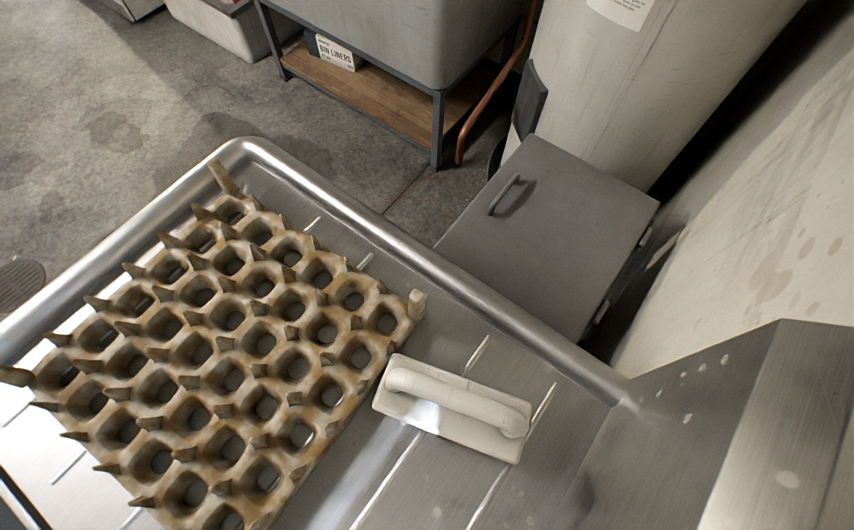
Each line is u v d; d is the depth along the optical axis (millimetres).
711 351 323
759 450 224
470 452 433
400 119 1665
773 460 217
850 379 222
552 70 1052
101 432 421
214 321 475
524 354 478
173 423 426
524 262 809
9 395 454
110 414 425
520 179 895
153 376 446
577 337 746
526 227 844
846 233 354
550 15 1000
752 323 403
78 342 458
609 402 447
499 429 407
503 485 420
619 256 817
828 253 360
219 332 464
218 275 461
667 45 834
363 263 524
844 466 202
